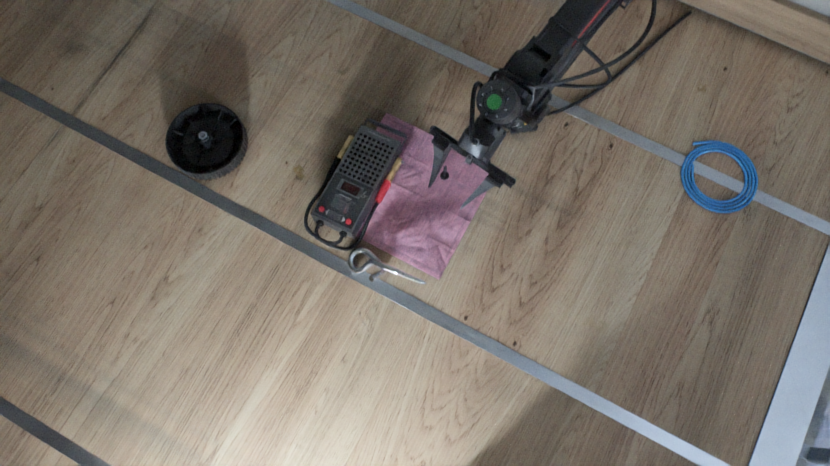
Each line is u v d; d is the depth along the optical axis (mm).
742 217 1168
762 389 1077
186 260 1149
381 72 1261
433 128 1052
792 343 1098
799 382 1077
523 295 1127
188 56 1274
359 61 1269
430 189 1185
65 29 1294
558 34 986
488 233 1161
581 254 1148
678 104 1237
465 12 1301
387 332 1109
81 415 1070
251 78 1259
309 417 1067
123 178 1197
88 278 1140
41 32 1292
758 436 1054
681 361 1091
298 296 1128
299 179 1194
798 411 1063
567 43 984
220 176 1190
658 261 1144
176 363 1095
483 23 1293
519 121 1173
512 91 936
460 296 1127
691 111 1232
